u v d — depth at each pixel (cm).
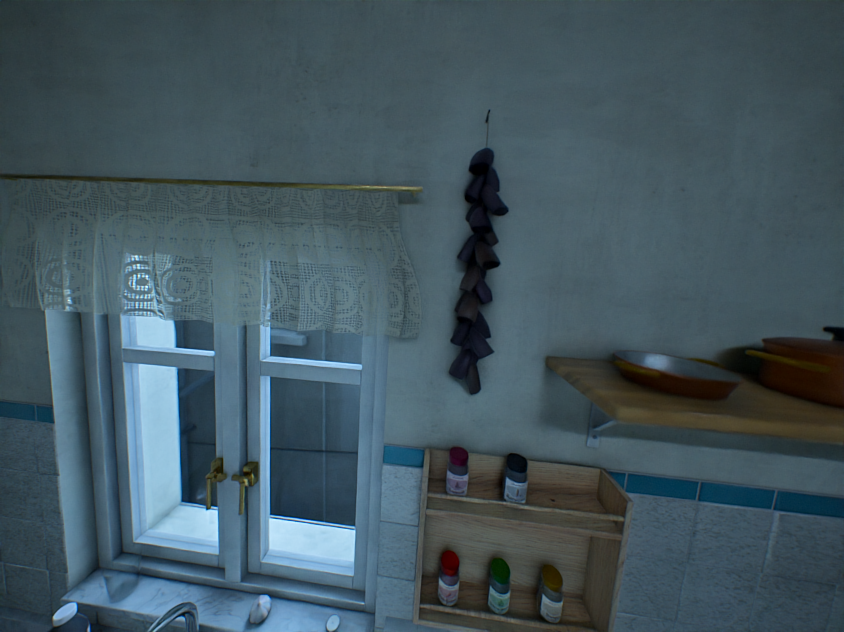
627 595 56.6
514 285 52.7
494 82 49.4
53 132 58.2
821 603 53.1
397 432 58.0
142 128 56.3
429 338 55.3
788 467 51.5
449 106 50.5
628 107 47.8
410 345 55.8
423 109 51.0
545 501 52.7
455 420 56.6
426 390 56.5
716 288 49.5
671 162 48.1
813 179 46.4
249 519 73.5
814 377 36.6
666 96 47.1
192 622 60.1
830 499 51.0
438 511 49.1
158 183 57.2
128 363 73.5
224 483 70.2
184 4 53.0
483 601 55.4
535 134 49.6
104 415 72.3
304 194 51.7
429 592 56.4
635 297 50.9
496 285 53.0
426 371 56.1
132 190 57.9
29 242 58.0
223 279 54.4
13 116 58.7
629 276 50.7
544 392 54.3
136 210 58.3
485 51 49.0
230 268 54.7
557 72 48.3
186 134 55.6
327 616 68.6
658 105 47.4
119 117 56.5
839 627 53.3
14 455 67.4
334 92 52.1
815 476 51.3
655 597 56.1
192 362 70.3
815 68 44.8
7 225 55.8
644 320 51.2
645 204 49.2
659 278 50.2
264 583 73.2
